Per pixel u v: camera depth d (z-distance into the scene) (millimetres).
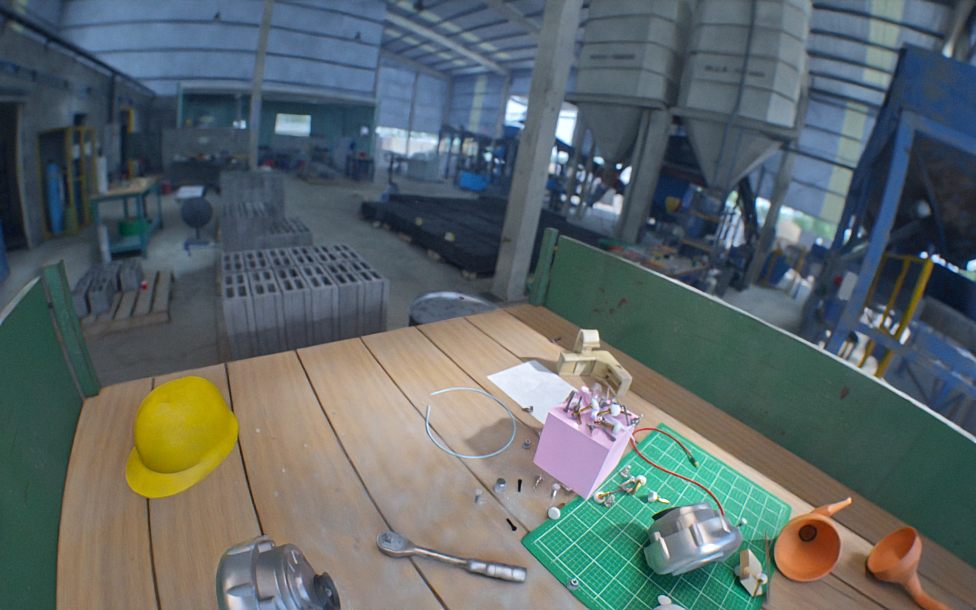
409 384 947
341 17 12584
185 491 479
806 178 11150
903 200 2283
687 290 1120
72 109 3237
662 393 1113
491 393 979
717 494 713
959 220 1430
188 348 2032
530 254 3860
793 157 6543
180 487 474
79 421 481
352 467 675
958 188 1296
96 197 2458
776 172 12067
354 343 1075
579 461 674
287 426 708
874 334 1797
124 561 308
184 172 7162
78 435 452
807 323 4940
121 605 245
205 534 425
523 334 1342
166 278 2599
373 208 5856
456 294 1924
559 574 515
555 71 2984
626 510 660
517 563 531
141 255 3206
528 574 513
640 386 1134
